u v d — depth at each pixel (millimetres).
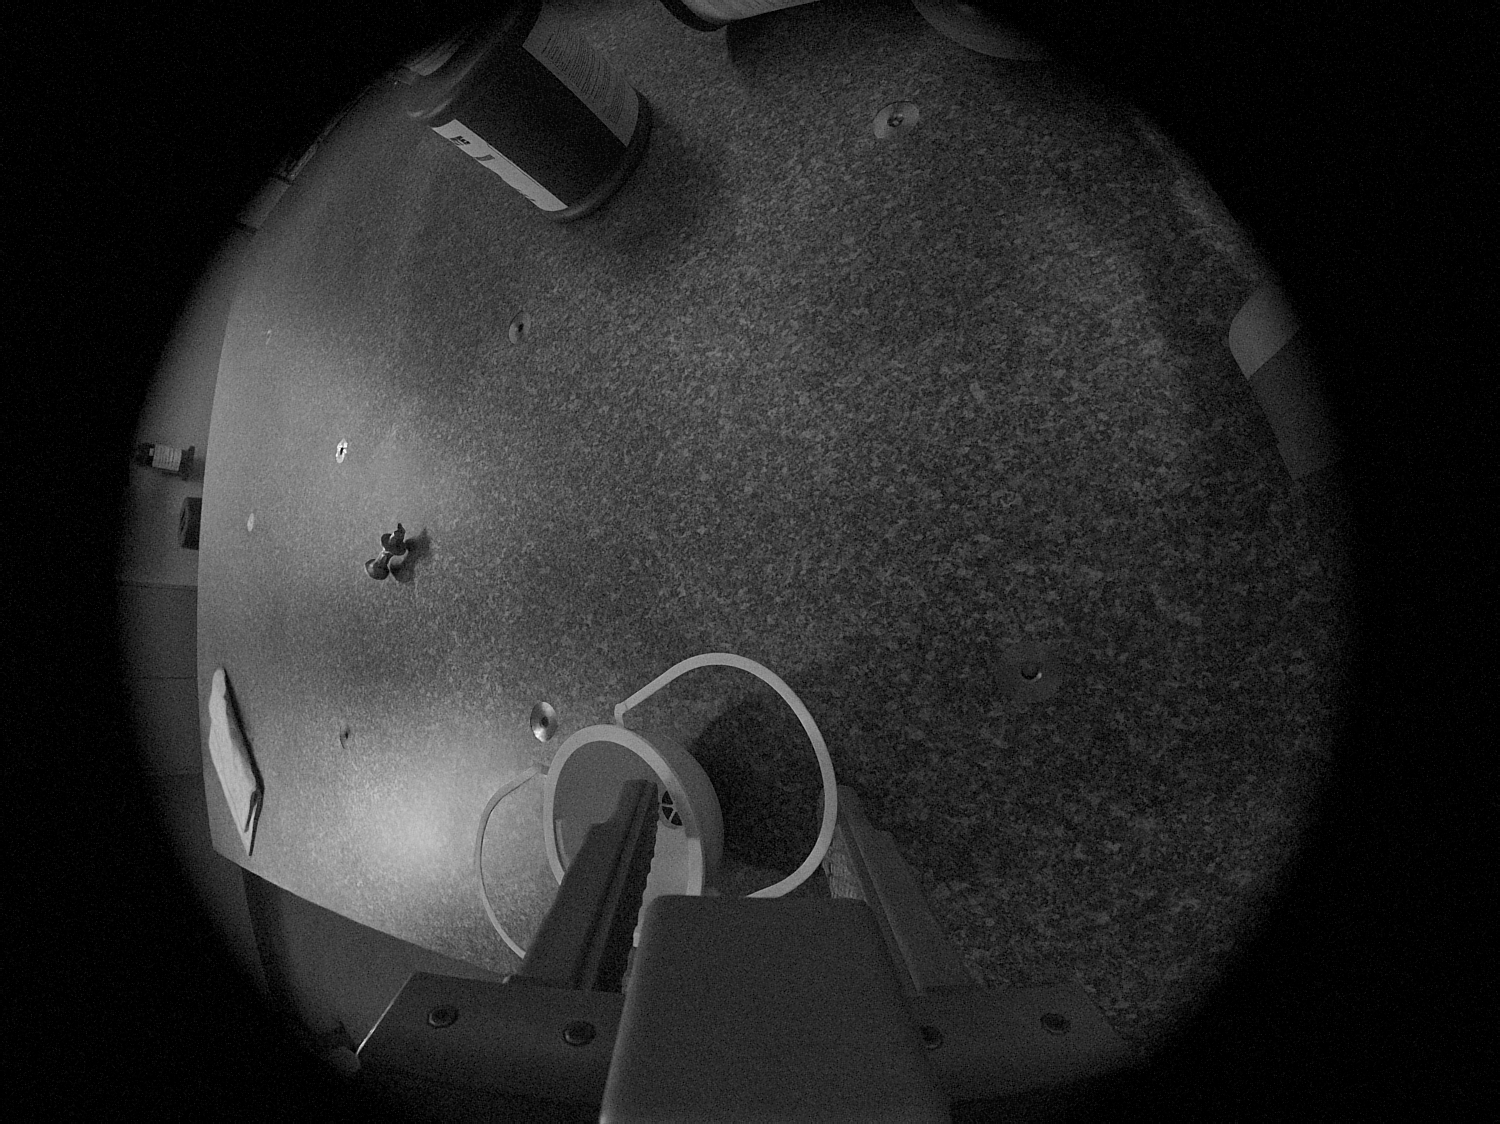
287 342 520
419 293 379
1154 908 151
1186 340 156
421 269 382
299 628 441
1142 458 162
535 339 306
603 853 136
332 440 432
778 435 226
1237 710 145
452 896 314
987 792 179
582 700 269
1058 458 174
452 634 325
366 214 451
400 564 360
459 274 354
